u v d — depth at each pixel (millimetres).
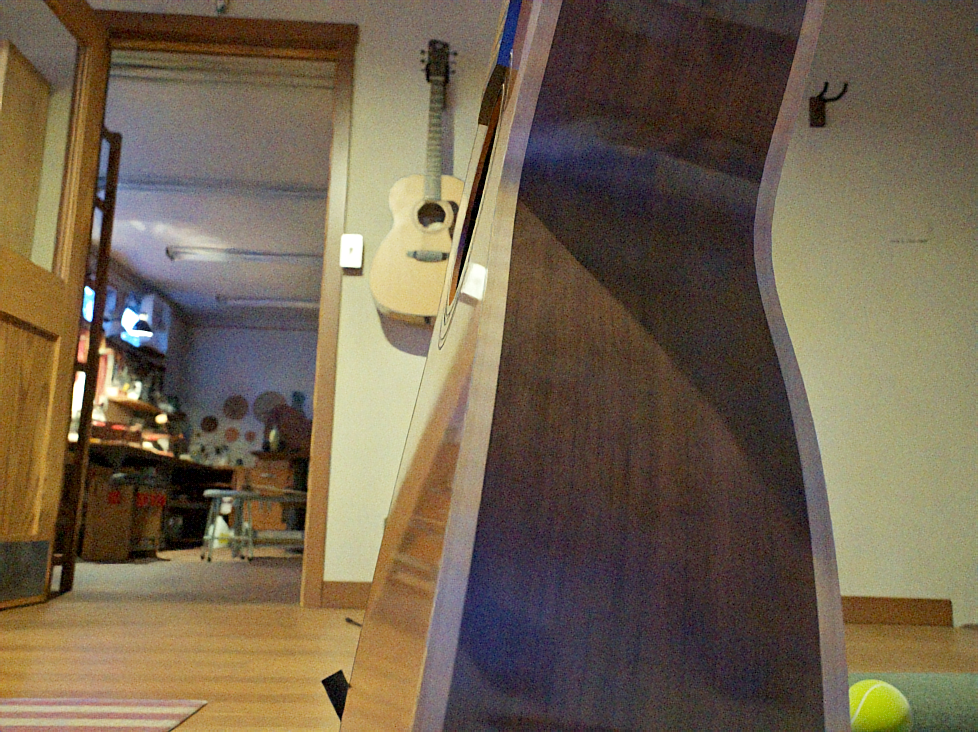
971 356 3132
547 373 234
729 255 291
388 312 2951
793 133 3253
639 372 243
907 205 3222
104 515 5724
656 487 221
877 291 3160
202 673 1635
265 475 8986
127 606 2802
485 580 200
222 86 4431
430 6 3282
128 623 2364
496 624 196
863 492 3032
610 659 198
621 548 211
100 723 1205
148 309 8242
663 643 202
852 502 3024
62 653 1837
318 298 8826
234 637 2133
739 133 298
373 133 3186
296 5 3260
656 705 197
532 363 235
